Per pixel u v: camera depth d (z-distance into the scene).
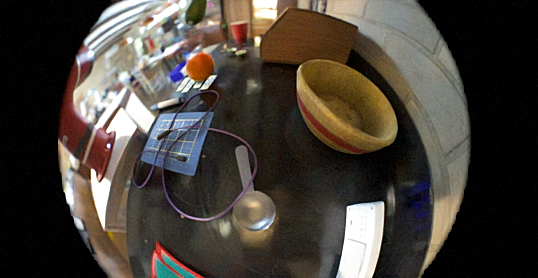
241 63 0.333
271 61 0.315
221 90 0.261
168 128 0.207
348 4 0.157
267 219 0.126
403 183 0.105
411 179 0.087
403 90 0.114
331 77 0.226
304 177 0.162
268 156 0.179
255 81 0.274
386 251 0.067
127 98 0.644
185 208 0.136
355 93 0.217
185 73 1.199
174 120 0.217
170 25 1.958
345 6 0.179
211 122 0.213
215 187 0.156
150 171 0.161
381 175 0.151
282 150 0.184
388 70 0.145
